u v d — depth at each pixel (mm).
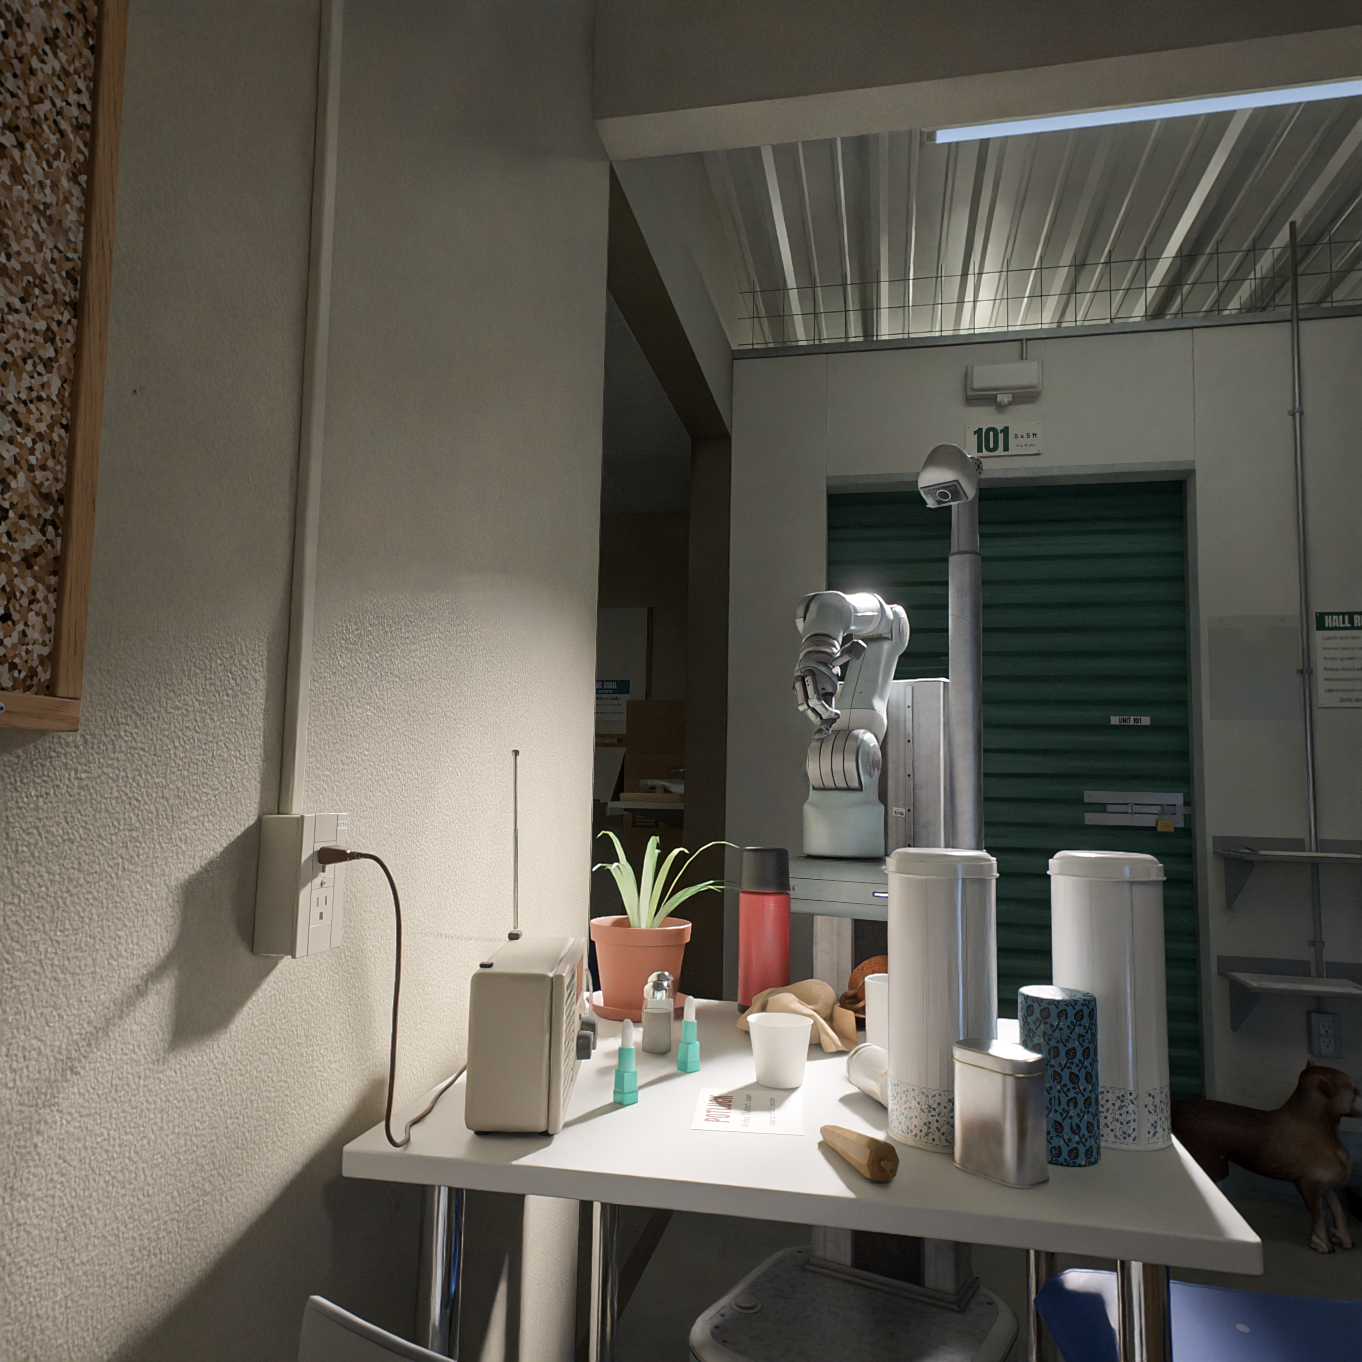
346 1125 988
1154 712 3186
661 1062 1246
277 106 878
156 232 733
